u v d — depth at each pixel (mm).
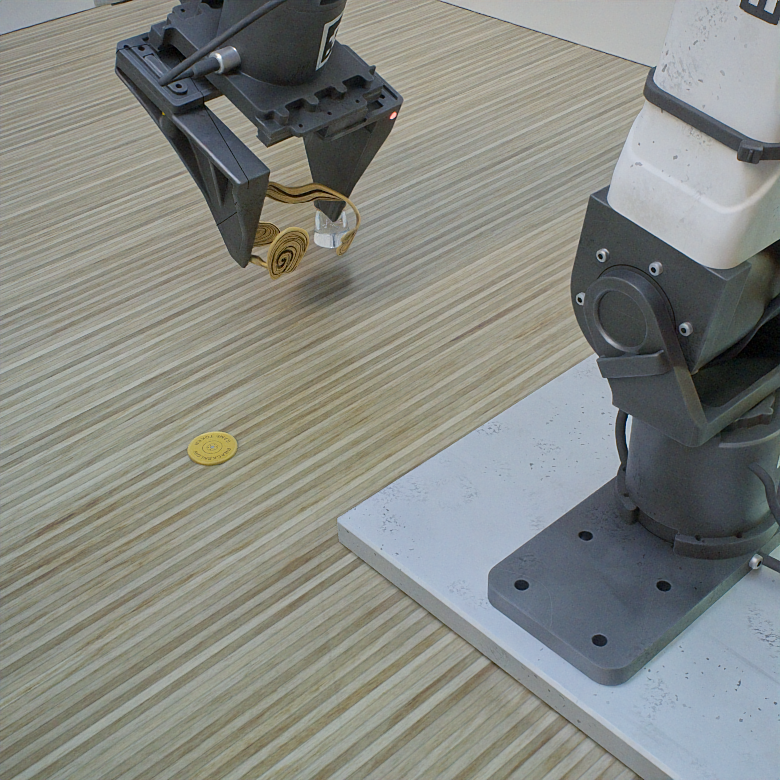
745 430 442
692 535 466
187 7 587
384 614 484
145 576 507
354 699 449
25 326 671
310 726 440
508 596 455
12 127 901
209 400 608
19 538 529
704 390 446
